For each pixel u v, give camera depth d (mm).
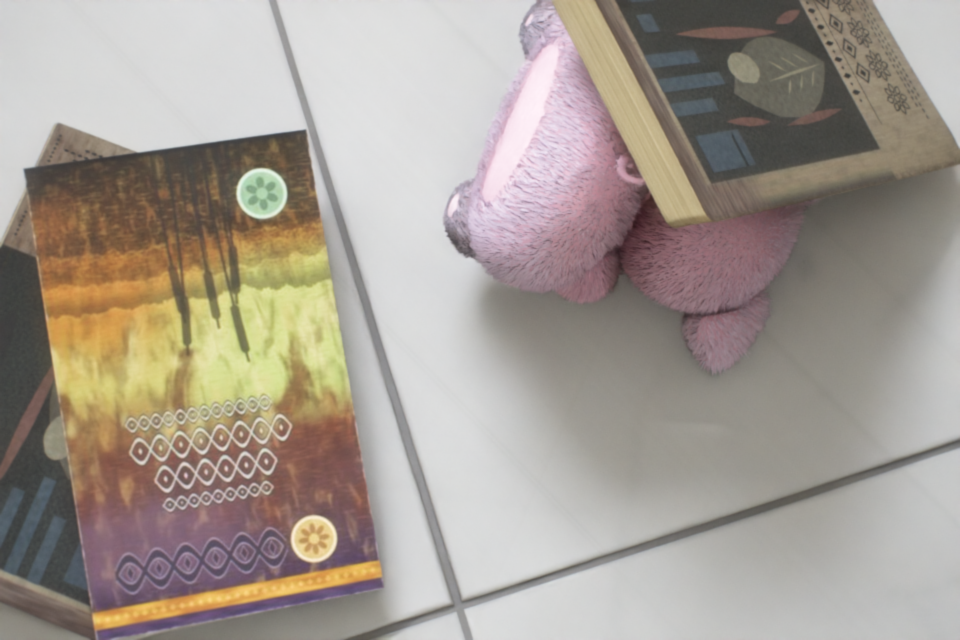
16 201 813
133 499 749
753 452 790
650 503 785
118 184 761
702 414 793
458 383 796
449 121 819
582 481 787
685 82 699
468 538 783
